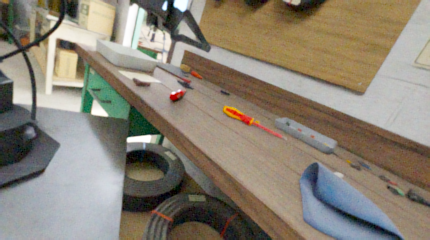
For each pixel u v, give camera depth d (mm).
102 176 380
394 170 678
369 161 724
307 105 866
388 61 717
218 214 979
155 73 913
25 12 3772
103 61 781
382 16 712
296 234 259
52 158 377
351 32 775
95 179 368
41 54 2743
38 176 333
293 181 379
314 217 287
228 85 1159
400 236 247
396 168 674
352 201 294
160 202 1000
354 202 292
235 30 1149
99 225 291
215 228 999
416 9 669
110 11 2169
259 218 295
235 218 979
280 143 572
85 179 360
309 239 250
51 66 2040
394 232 250
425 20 655
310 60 876
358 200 295
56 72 2302
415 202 497
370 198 427
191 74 1222
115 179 384
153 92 617
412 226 373
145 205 953
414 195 496
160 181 1053
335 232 270
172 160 1271
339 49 802
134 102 558
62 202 304
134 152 1246
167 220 835
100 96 853
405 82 689
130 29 2188
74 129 491
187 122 478
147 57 963
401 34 694
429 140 650
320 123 831
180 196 988
